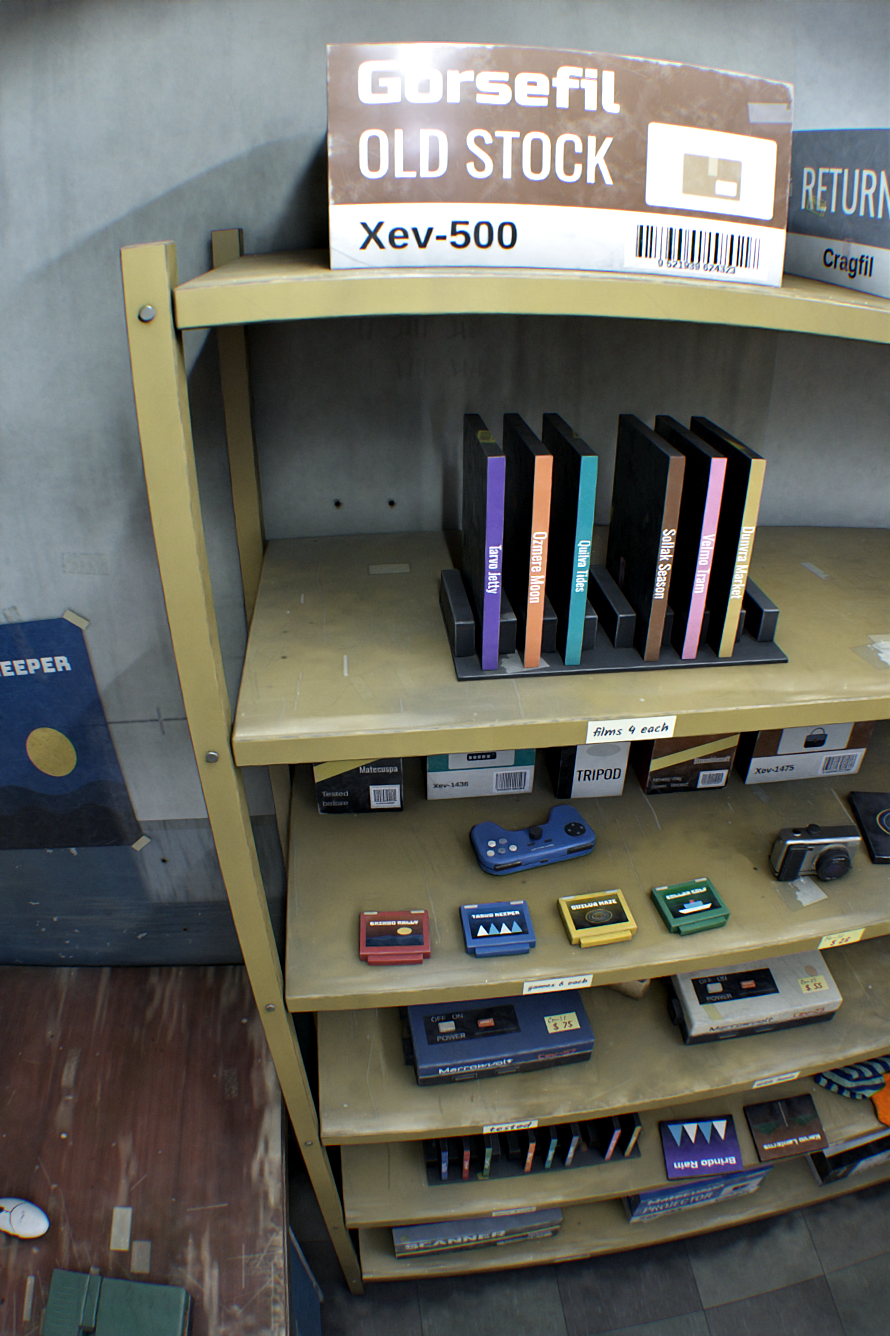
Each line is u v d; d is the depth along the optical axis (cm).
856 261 62.5
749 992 113.2
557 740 66.9
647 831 103.8
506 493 73.7
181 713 109.9
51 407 85.0
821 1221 156.0
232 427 86.2
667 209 49.1
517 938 87.6
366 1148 133.3
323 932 89.9
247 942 76.5
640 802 108.6
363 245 49.3
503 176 47.4
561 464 67.5
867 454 99.2
